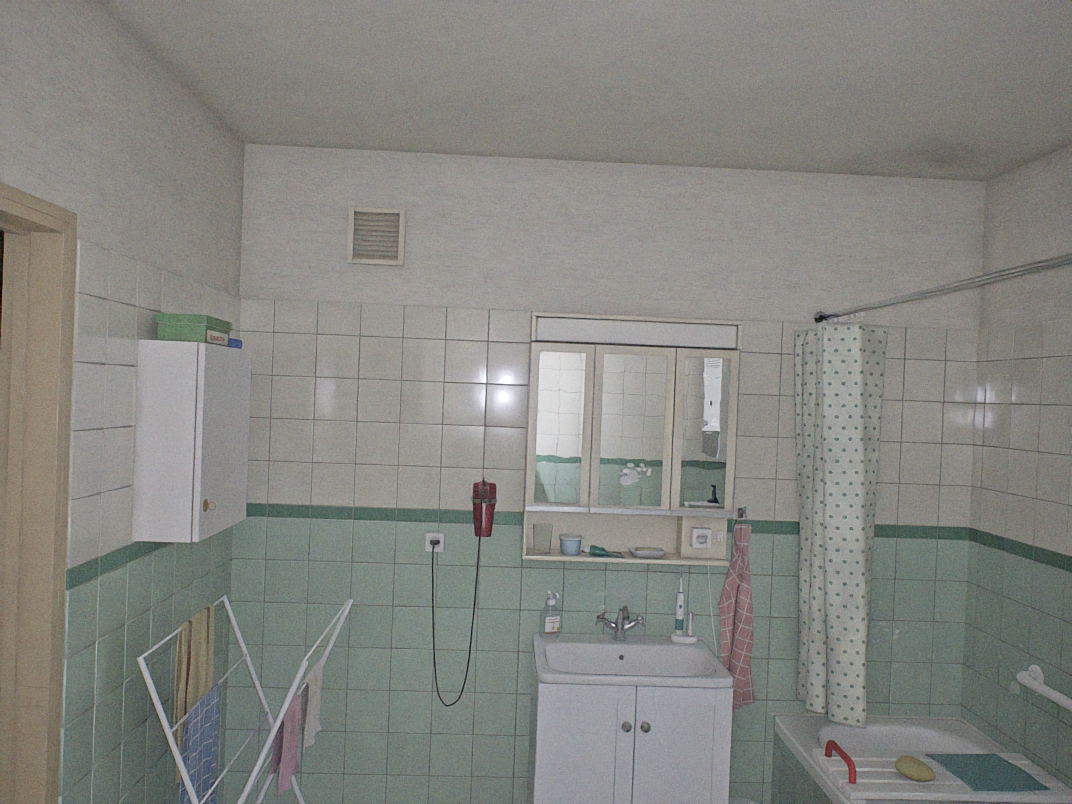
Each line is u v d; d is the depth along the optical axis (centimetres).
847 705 264.7
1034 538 267.3
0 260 479.7
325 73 224.3
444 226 296.2
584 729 255.4
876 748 295.0
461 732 298.1
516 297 297.6
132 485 212.4
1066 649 250.3
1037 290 271.9
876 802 291.9
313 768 296.2
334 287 295.0
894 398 302.7
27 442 174.2
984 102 226.4
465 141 280.1
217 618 281.3
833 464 268.0
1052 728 255.2
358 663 296.3
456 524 297.0
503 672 298.4
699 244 299.9
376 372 295.2
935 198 303.1
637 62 208.7
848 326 267.7
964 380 303.6
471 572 297.4
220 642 285.3
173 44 208.9
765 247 300.9
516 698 298.9
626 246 298.9
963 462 304.0
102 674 199.6
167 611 238.0
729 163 293.6
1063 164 261.5
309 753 296.0
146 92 213.0
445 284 296.5
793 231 301.2
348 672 296.2
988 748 279.4
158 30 200.9
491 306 297.3
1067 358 254.9
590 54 205.0
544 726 254.1
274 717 295.4
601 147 280.8
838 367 267.1
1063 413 255.8
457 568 297.2
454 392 296.4
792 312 301.6
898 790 238.7
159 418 212.5
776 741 298.9
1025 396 274.7
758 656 302.0
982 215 303.9
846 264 302.1
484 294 297.1
